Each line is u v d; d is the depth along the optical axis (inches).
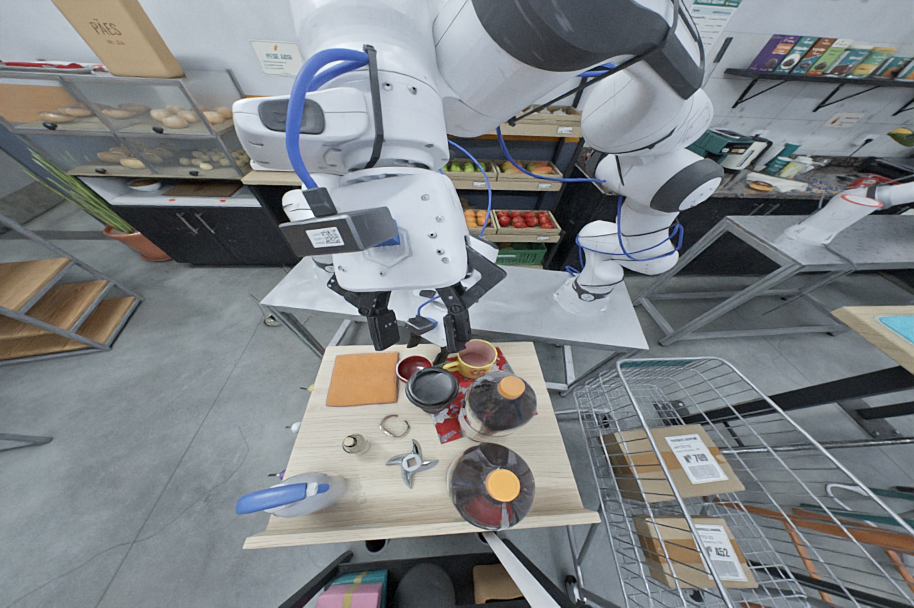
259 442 49.44
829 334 74.42
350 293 9.48
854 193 44.04
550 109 61.80
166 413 52.18
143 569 37.70
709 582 24.98
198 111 46.42
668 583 24.86
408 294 40.30
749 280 90.08
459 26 6.98
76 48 50.21
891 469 51.34
